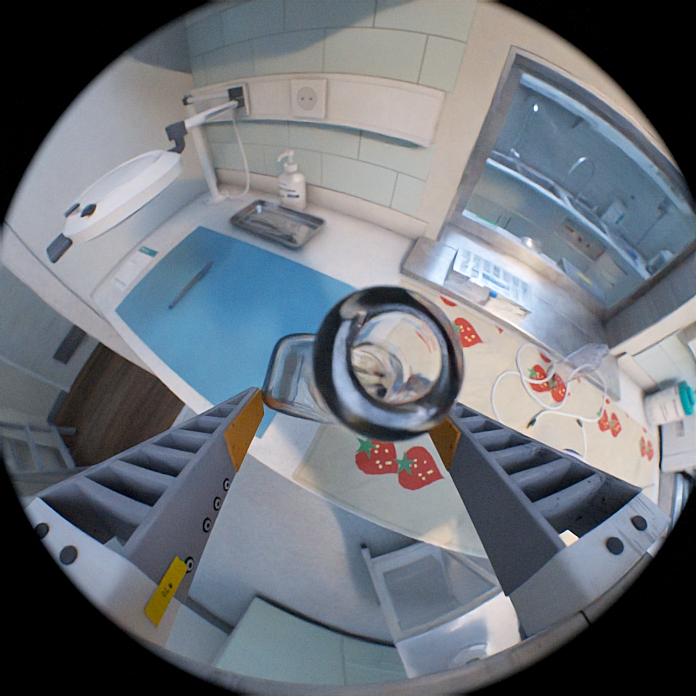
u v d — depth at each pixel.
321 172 0.505
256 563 0.809
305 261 0.488
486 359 0.416
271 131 0.439
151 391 1.142
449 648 0.241
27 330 0.598
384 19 0.158
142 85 0.219
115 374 1.145
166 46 0.177
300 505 0.985
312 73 0.264
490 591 0.339
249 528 0.895
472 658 0.197
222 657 0.249
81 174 0.238
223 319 0.405
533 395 0.383
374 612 0.722
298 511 0.970
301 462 0.313
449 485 0.310
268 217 0.556
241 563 0.796
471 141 0.306
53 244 0.129
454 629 0.273
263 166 0.548
